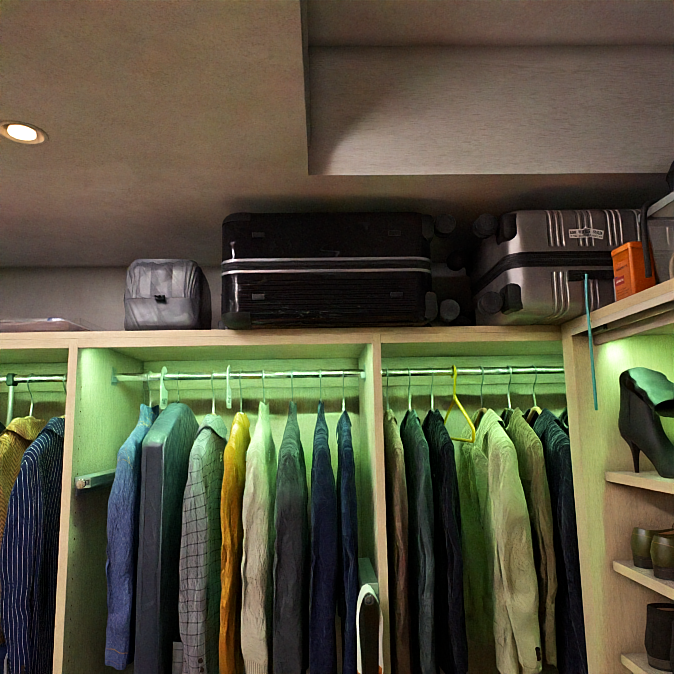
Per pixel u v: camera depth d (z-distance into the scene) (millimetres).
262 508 1484
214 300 2121
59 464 1657
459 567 1451
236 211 1604
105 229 1729
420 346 1787
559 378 2080
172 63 945
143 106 1070
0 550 1503
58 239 1812
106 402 1691
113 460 1741
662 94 1434
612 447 1429
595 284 1392
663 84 1438
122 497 1470
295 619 1431
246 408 2055
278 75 983
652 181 1454
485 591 1810
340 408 2063
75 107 1069
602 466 1422
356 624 1405
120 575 1447
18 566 1439
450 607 1476
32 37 876
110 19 840
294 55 930
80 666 1483
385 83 1420
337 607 1962
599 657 1355
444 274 2157
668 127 1421
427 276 1480
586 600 1408
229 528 1488
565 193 1520
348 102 1410
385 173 1385
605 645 1359
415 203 1570
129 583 1460
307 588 1810
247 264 1451
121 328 2097
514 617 1450
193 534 1461
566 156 1403
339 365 2068
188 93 1031
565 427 1783
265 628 1452
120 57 927
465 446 1810
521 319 1445
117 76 977
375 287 1458
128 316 1570
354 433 2051
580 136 1412
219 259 2064
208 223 1695
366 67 1426
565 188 1487
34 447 1531
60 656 1382
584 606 1420
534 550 1574
